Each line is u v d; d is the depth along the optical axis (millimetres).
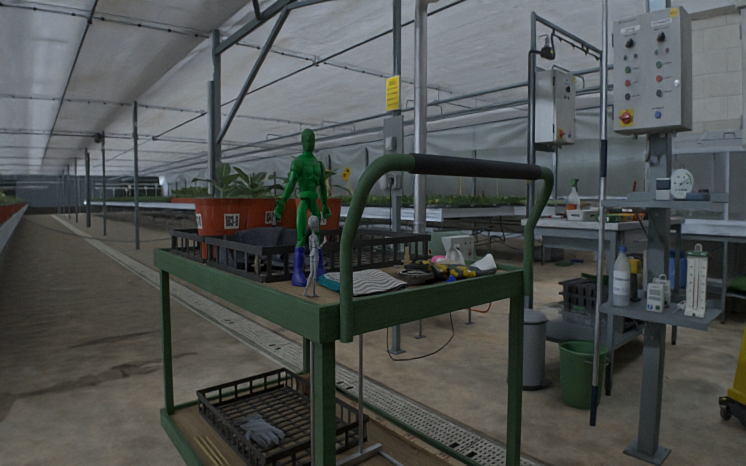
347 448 1497
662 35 1774
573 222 2863
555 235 2993
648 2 1985
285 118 13023
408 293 920
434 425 2422
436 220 6002
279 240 1515
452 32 6264
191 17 5642
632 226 2794
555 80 3091
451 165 840
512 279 1163
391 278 1020
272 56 7250
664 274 1872
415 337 3946
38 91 8892
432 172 816
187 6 5275
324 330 789
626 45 1885
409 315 924
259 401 1851
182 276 1406
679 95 1752
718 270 4791
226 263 1246
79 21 5440
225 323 4403
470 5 5365
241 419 1659
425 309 955
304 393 1892
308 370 2123
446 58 7432
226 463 1402
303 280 1037
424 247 1475
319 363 815
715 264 4814
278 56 7247
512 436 1242
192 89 9384
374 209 7015
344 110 11812
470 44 6726
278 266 1266
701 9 5039
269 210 1771
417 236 1414
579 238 2979
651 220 1872
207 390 1771
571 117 3240
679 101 1753
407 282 1085
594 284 3317
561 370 2669
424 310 953
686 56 1778
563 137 3172
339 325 810
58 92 9102
